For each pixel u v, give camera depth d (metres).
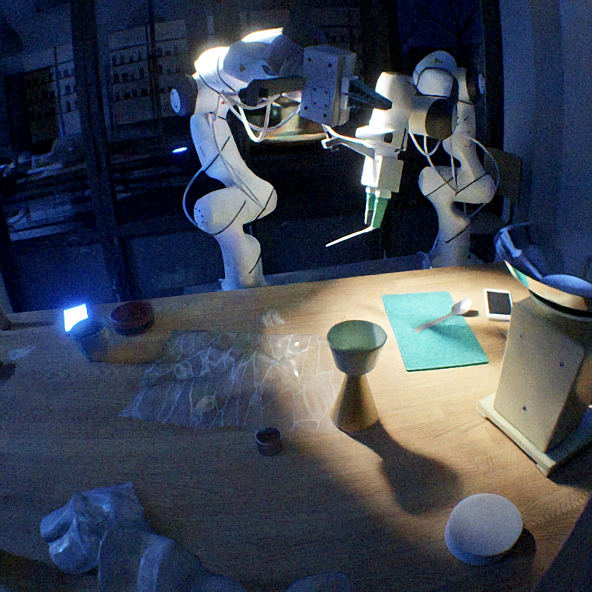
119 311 1.099
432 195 1.376
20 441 0.718
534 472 0.589
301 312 1.101
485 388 0.791
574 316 0.501
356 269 1.631
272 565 0.512
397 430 0.726
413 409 0.767
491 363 0.856
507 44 1.993
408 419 0.746
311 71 0.683
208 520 0.585
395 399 0.797
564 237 0.636
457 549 0.481
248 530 0.568
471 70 1.168
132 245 2.386
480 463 0.631
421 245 2.563
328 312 1.092
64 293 2.460
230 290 1.229
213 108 1.157
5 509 0.567
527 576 0.428
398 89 0.894
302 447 0.712
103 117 2.071
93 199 2.234
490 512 0.515
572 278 0.594
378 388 0.830
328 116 0.710
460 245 1.403
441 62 1.083
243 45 0.756
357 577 0.484
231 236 1.239
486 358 0.866
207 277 2.515
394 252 2.565
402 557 0.503
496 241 0.591
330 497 0.614
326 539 0.546
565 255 0.624
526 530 0.497
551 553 0.448
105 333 0.948
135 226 2.322
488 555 0.453
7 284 2.363
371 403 0.737
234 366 0.924
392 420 0.749
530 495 0.551
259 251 1.319
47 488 0.622
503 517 0.502
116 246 2.357
